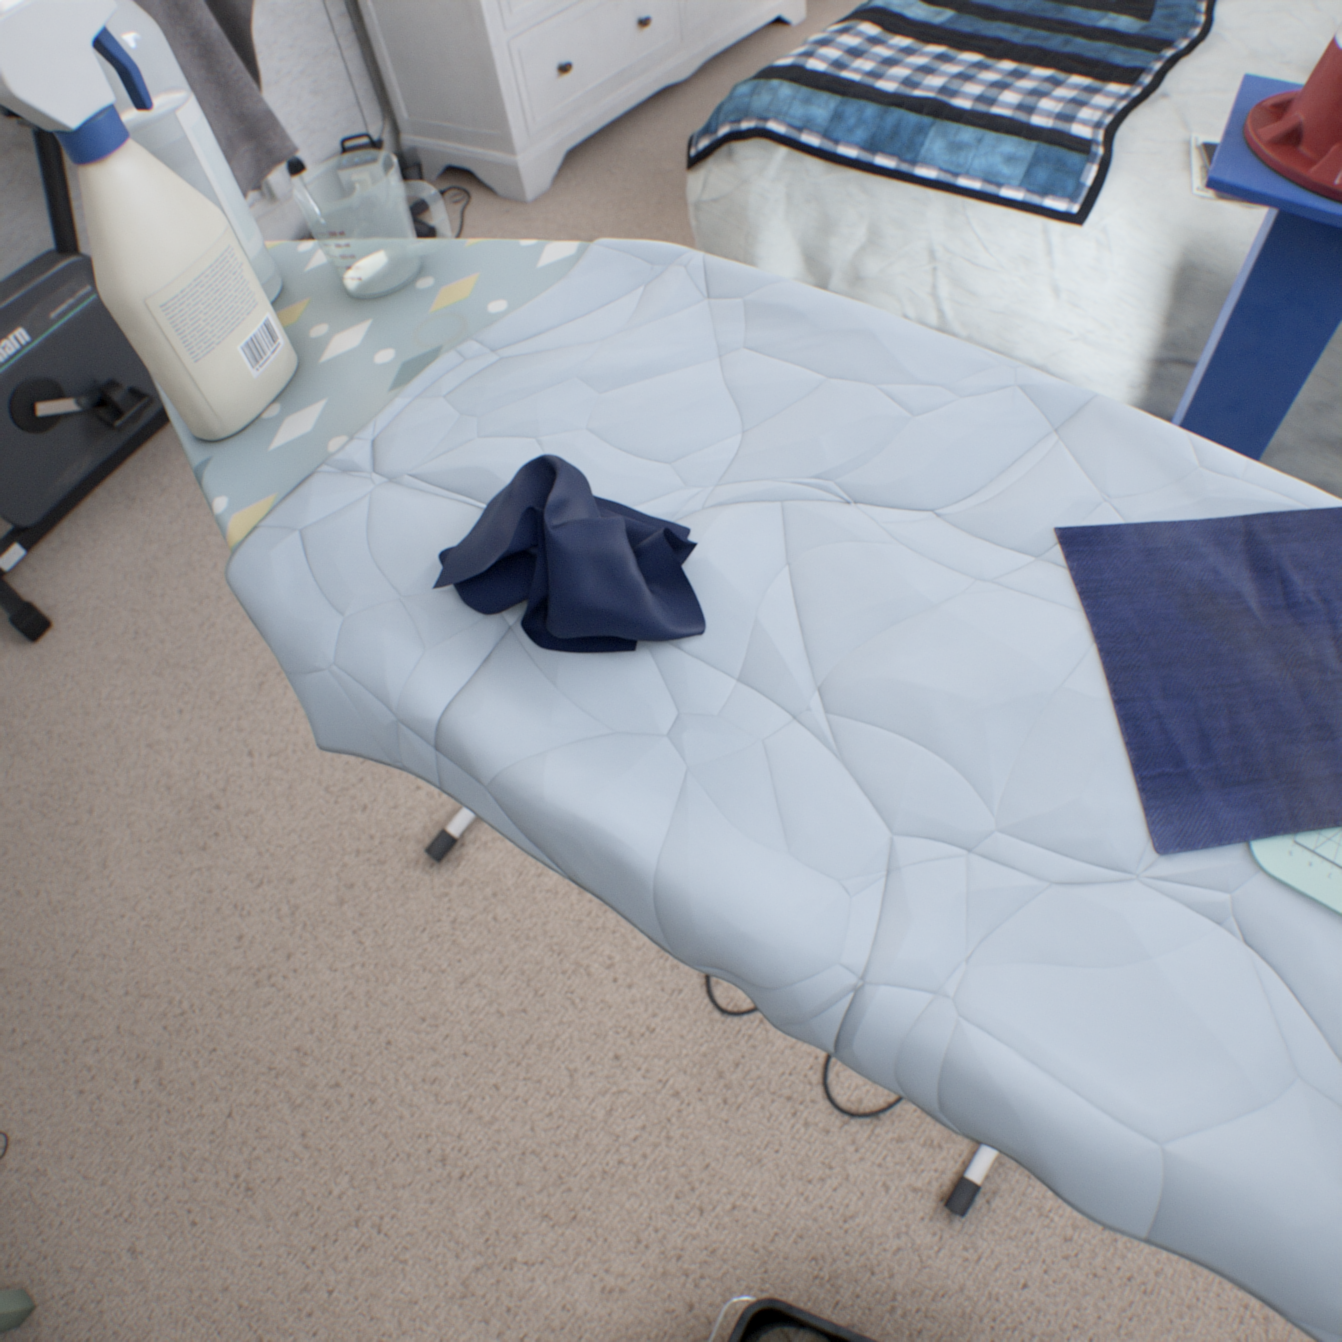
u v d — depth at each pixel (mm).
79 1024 1239
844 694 396
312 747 1448
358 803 1386
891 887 351
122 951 1296
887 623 414
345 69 2132
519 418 513
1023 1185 1006
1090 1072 302
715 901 353
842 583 428
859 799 372
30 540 1730
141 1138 1144
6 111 1295
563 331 550
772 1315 942
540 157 2183
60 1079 1196
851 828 365
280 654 457
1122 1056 305
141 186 414
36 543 1746
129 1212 1090
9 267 1717
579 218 2168
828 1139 1068
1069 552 422
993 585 418
